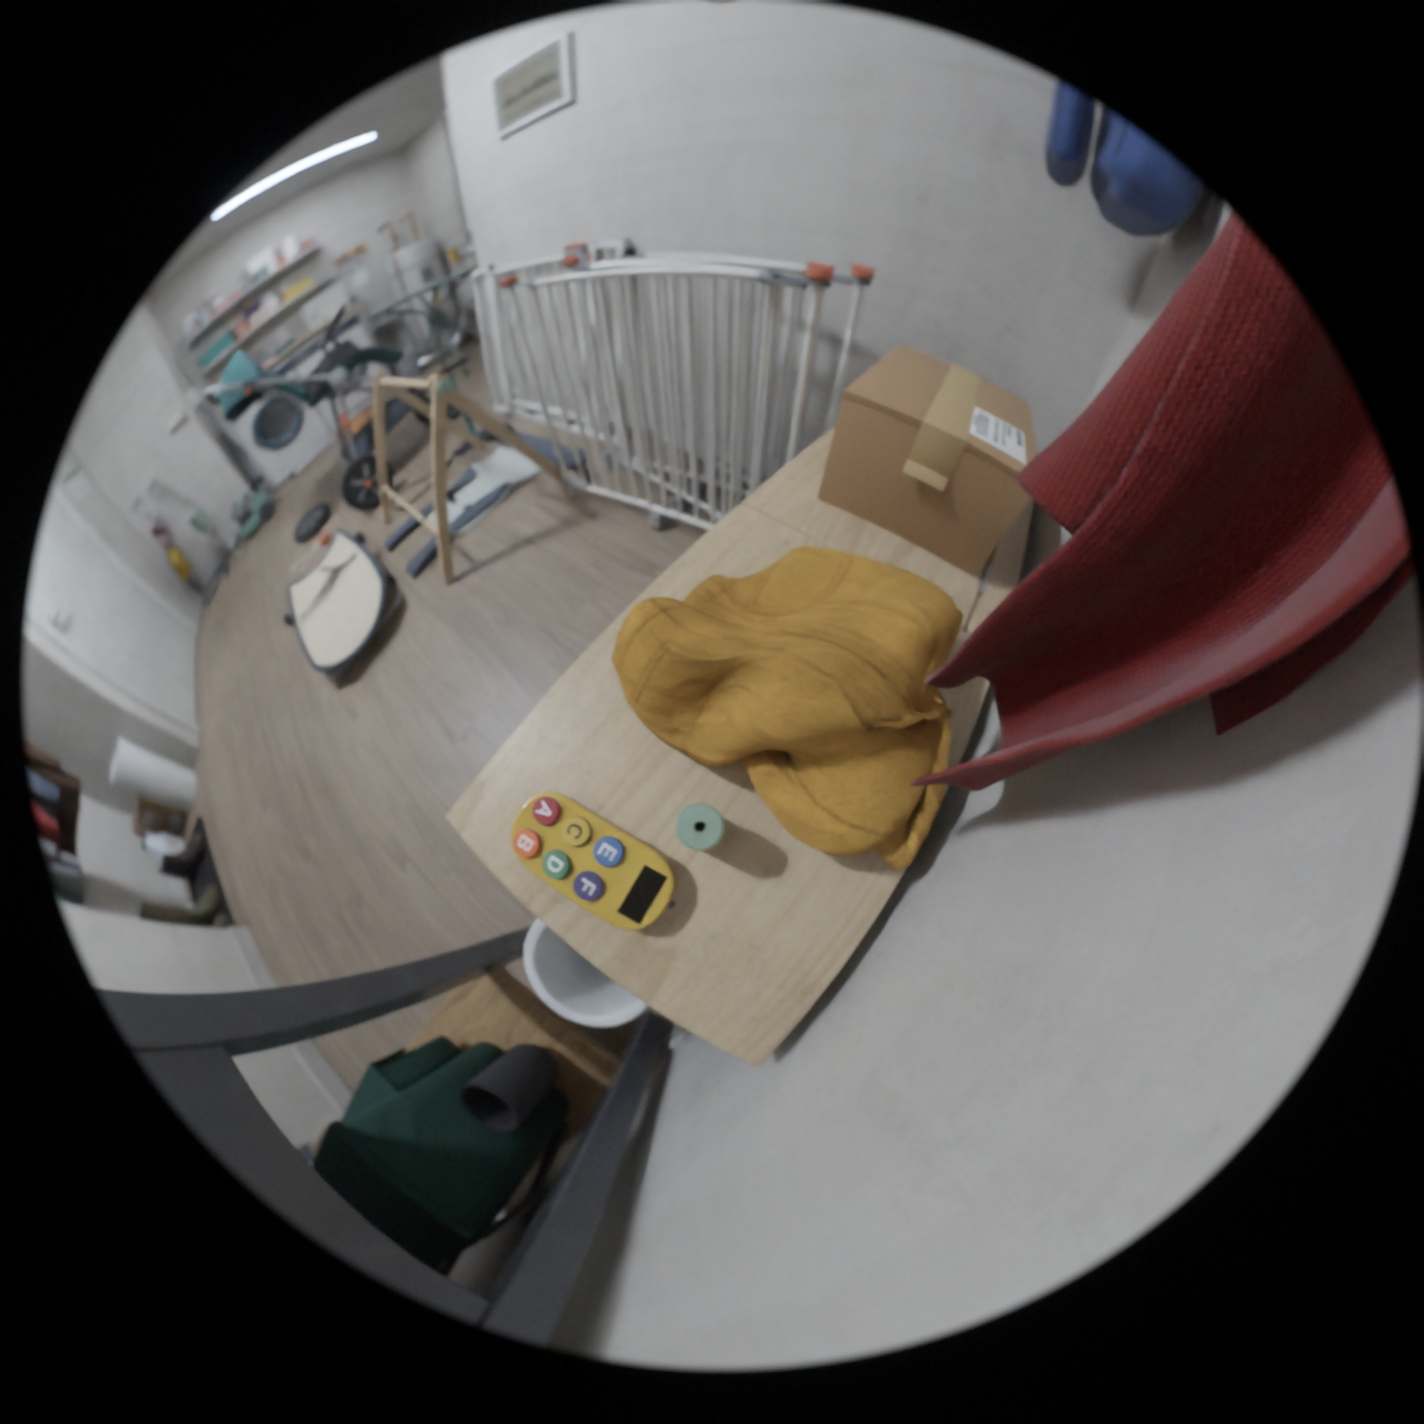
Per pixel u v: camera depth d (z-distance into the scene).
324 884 0.605
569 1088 0.349
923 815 0.268
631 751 0.332
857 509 0.445
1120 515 0.097
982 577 0.425
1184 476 0.063
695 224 0.505
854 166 0.250
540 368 1.223
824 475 0.428
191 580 0.971
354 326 1.181
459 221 1.039
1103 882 0.113
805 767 0.271
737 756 0.276
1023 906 0.158
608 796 0.315
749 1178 0.115
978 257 0.320
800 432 0.802
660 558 1.003
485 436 1.299
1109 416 0.080
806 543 0.431
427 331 1.824
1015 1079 0.074
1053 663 0.206
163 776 0.425
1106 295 0.214
